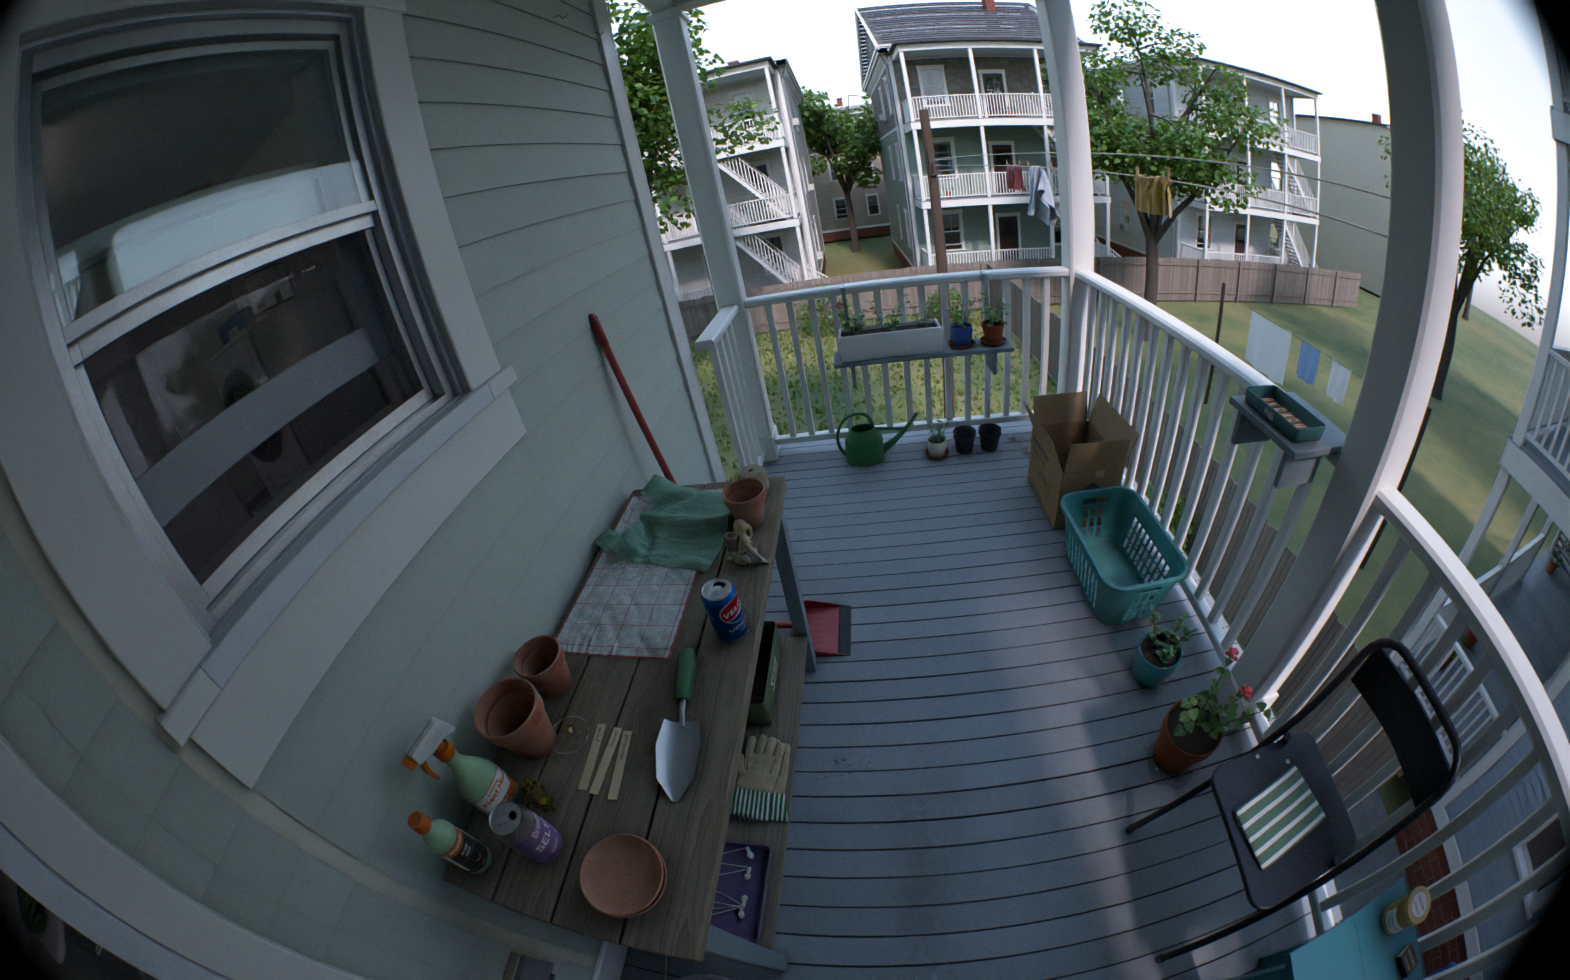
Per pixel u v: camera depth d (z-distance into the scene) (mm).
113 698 169
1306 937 396
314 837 371
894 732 1449
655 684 849
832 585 2065
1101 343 2096
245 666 353
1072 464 1843
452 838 510
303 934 272
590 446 1278
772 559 1106
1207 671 1251
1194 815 893
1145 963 615
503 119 899
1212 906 650
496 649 842
